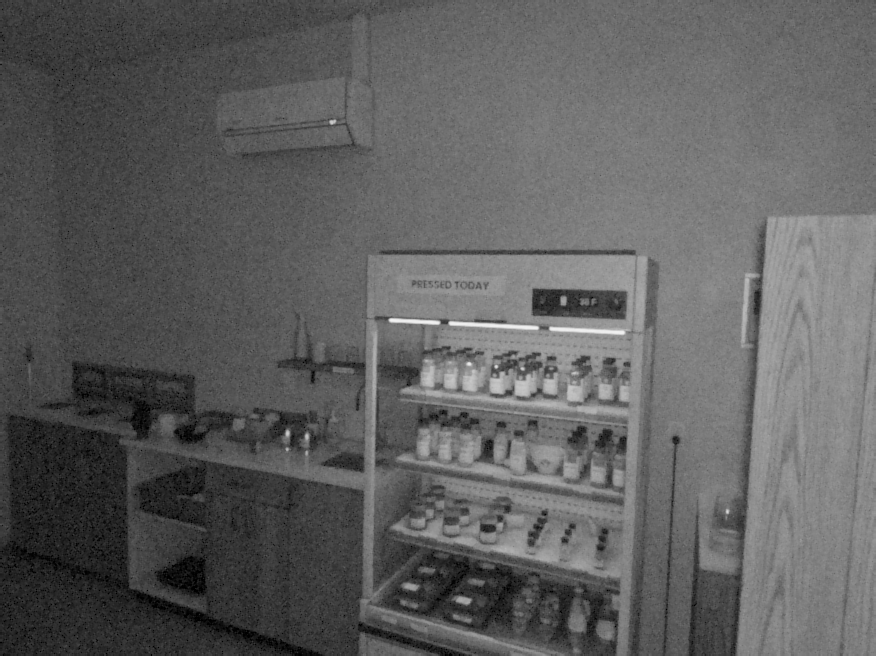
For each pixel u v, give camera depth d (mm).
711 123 2299
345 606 2500
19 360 3740
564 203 2548
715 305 2333
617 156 2448
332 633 2537
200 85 3333
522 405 2159
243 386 3342
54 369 3950
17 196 3677
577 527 2400
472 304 1994
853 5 2094
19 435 3506
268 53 3130
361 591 2462
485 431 2602
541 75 2554
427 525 2384
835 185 2148
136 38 3204
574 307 1852
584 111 2491
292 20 2935
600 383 2165
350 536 2468
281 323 3206
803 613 813
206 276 3403
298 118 2824
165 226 3510
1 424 3661
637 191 2425
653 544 2486
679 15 2321
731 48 2256
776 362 797
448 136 2746
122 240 3665
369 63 2877
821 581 800
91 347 3843
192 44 3268
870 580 777
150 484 3127
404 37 2806
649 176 2403
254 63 3171
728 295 2312
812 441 788
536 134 2579
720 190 2301
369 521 2216
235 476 2705
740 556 1825
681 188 2357
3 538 3703
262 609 2689
